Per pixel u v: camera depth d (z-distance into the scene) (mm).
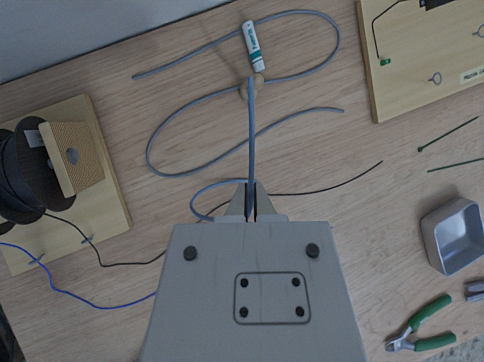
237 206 163
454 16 345
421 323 416
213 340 93
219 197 360
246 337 93
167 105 334
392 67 346
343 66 352
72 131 277
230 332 94
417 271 414
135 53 321
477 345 1422
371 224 393
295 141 360
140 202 349
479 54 357
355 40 349
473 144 392
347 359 88
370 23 334
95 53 316
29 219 260
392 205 392
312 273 110
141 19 293
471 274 427
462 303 434
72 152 259
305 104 354
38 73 312
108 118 329
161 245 361
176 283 108
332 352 89
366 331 420
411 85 353
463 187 401
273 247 119
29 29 234
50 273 349
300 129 359
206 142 347
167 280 109
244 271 111
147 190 347
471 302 436
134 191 346
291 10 334
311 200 376
